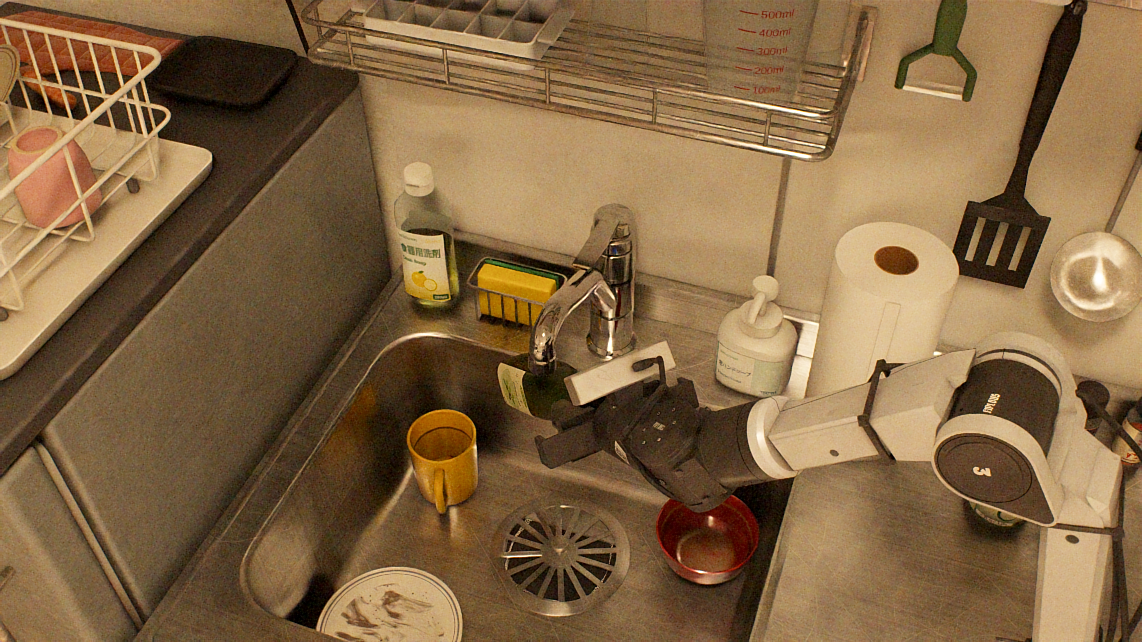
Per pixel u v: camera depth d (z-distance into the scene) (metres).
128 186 1.000
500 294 1.234
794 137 1.067
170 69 1.144
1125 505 1.087
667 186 1.165
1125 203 0.990
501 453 1.364
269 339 1.129
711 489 0.808
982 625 0.994
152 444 0.976
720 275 1.223
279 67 1.159
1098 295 1.017
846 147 1.055
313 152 1.124
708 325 1.259
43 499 0.853
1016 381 0.640
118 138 1.063
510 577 1.249
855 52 0.918
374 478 1.293
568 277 1.286
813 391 1.122
